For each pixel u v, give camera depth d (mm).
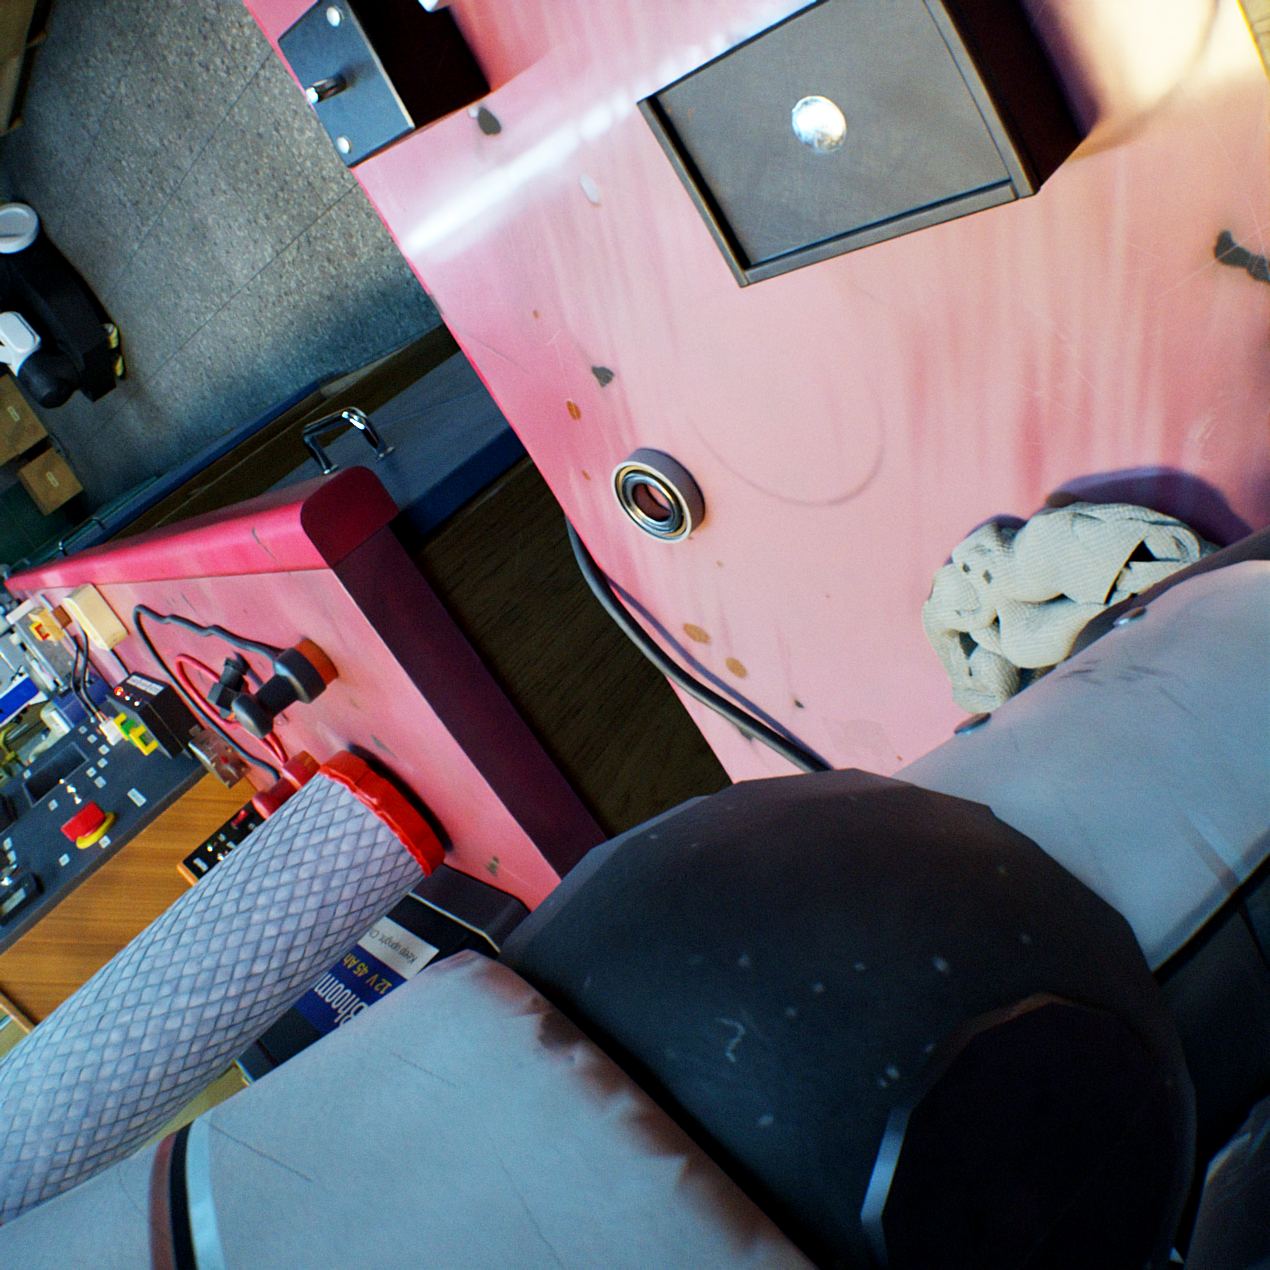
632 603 367
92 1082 439
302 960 509
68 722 1794
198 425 3170
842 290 219
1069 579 200
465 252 305
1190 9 130
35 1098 427
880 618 278
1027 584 211
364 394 1721
